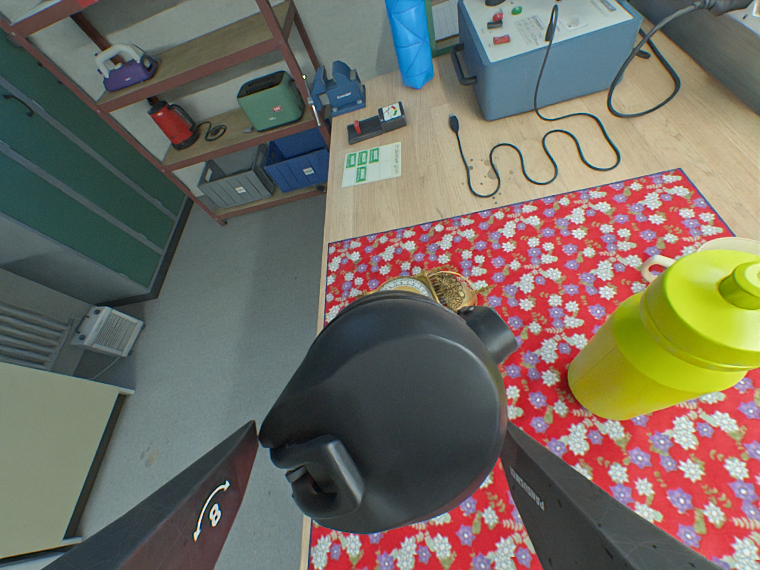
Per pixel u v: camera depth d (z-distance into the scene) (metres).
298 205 2.065
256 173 1.887
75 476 1.354
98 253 1.675
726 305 0.158
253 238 2.026
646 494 0.296
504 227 0.486
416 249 0.512
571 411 0.345
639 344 0.207
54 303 1.841
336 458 0.069
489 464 0.075
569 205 0.474
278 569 1.102
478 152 0.584
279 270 1.820
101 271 1.706
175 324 1.837
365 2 1.477
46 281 1.769
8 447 1.177
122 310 2.033
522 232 0.473
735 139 0.453
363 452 0.074
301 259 1.815
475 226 0.502
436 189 0.568
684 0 0.573
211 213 2.069
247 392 1.483
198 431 1.453
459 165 0.581
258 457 1.317
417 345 0.075
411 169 0.612
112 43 1.577
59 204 1.542
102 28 1.524
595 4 0.531
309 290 1.685
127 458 1.486
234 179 1.898
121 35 1.551
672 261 0.333
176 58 1.467
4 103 1.405
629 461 0.311
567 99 0.578
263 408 1.420
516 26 0.564
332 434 0.076
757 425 0.299
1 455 1.156
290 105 1.494
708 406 0.315
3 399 1.186
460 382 0.074
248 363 1.562
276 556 1.123
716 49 0.530
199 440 1.429
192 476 0.076
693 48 0.572
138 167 1.994
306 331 1.561
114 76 1.405
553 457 0.079
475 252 0.479
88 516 1.396
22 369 1.252
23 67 1.498
